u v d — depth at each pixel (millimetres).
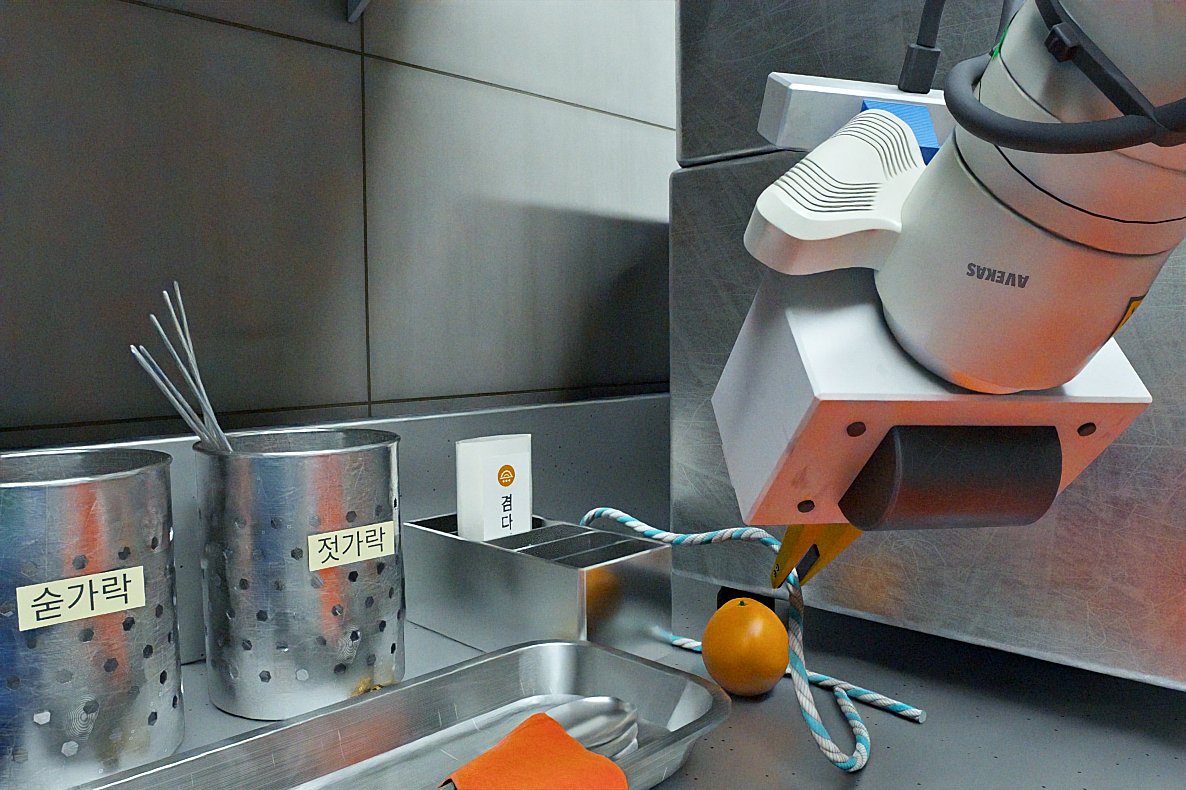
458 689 436
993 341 248
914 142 301
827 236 262
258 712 444
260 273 569
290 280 584
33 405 477
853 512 302
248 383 567
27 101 467
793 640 384
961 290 245
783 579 418
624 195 815
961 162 239
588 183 781
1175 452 386
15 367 470
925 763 395
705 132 561
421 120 652
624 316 822
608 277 804
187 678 501
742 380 321
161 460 435
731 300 555
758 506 308
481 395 705
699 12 559
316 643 551
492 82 698
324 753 381
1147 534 396
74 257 489
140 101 510
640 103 825
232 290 556
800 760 401
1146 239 218
